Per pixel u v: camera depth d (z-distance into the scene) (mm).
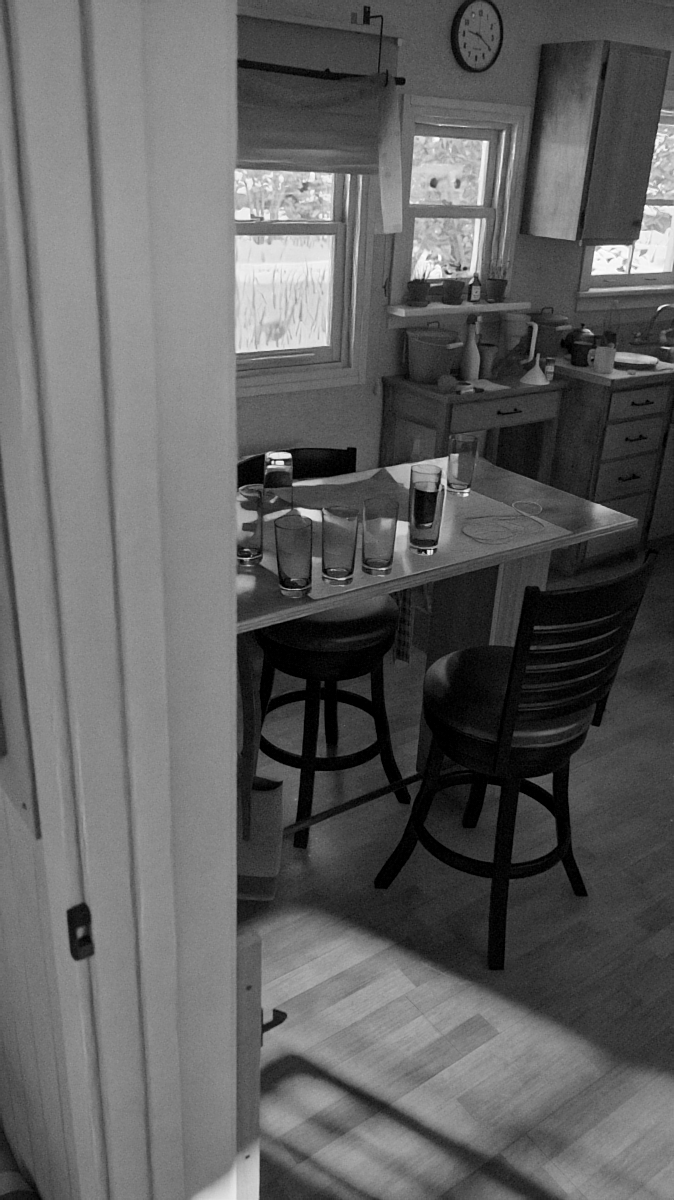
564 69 3793
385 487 2393
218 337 798
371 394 4004
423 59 3562
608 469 4151
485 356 4021
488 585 2455
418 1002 2102
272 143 3254
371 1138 1804
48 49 644
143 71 674
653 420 4213
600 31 4012
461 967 2199
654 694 3400
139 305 735
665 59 3835
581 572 4402
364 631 2397
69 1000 1038
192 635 897
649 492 4419
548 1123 1850
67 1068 1122
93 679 850
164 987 1035
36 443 754
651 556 1996
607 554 4404
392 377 3988
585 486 4162
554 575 4354
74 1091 1118
